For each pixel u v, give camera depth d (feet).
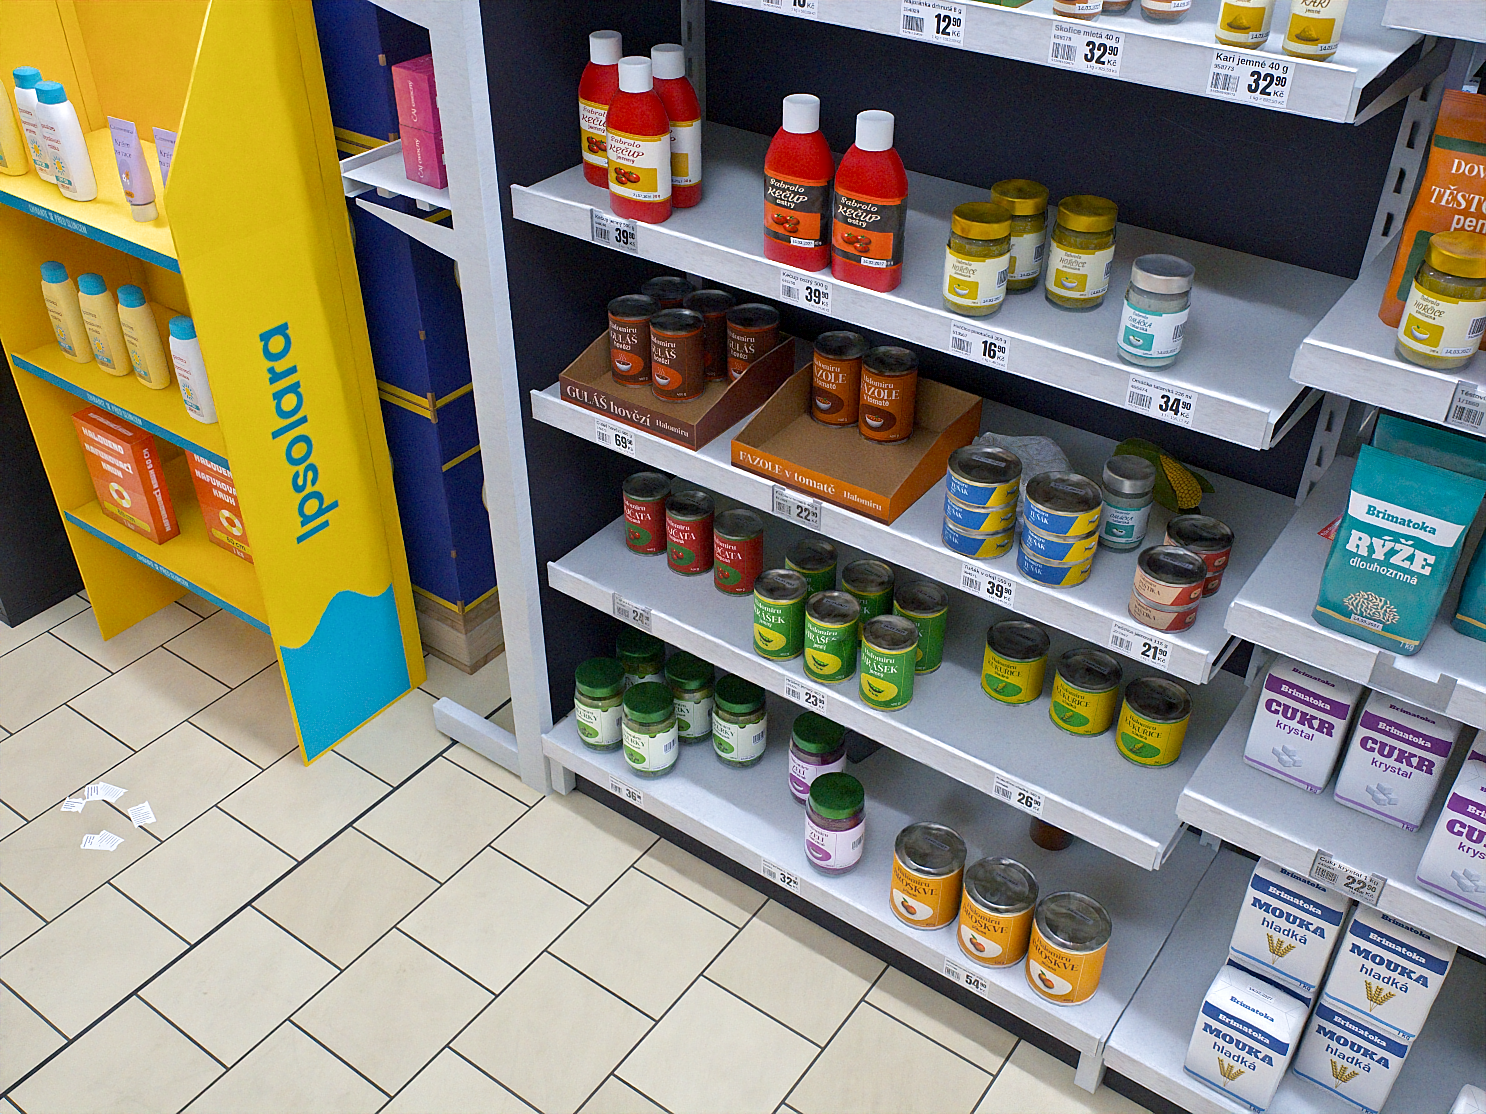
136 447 7.807
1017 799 5.871
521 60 5.901
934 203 5.884
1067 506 5.186
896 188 4.941
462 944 7.063
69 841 7.618
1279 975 5.709
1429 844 4.903
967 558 5.423
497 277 6.083
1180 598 5.036
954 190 6.003
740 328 6.332
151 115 7.488
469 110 5.635
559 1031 6.651
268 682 8.685
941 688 6.368
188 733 8.311
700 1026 6.675
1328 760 5.259
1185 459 6.075
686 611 6.823
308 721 7.957
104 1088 6.401
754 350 6.381
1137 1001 6.249
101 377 7.642
